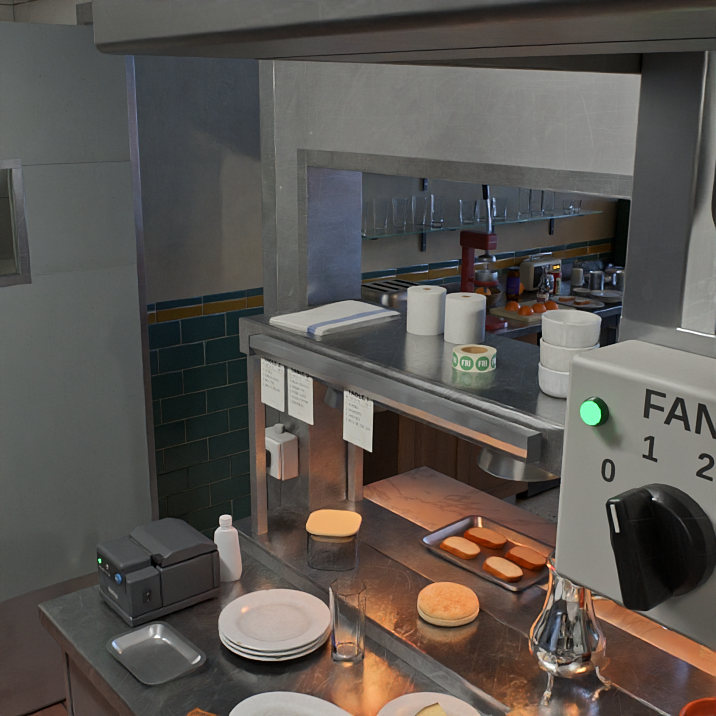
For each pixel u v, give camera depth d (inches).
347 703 57.57
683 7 4.50
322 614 64.91
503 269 184.16
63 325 103.51
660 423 13.49
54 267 101.42
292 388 66.29
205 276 141.08
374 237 148.93
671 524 13.05
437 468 151.54
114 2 9.03
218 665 61.33
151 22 8.52
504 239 182.41
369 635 64.65
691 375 13.53
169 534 68.74
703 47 7.48
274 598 67.13
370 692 58.66
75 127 99.47
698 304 15.22
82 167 100.92
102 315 106.17
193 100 133.47
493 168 57.52
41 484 105.97
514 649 60.37
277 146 75.31
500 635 61.96
